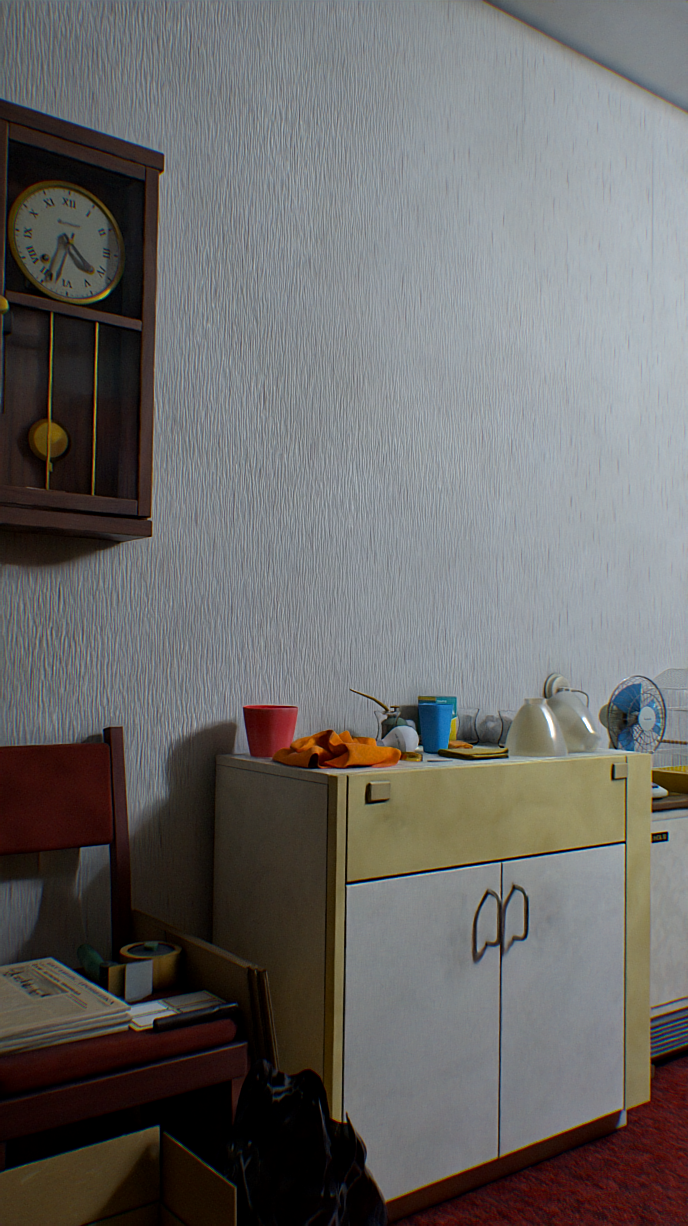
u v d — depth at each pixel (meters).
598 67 2.799
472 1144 1.870
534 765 1.987
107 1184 1.369
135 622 1.947
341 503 2.245
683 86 2.901
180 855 1.994
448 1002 1.841
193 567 2.023
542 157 2.656
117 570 1.927
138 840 1.942
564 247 2.701
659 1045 2.512
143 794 1.950
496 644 2.521
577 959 2.050
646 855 2.188
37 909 1.823
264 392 2.131
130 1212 1.382
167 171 2.006
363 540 2.279
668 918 2.524
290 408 2.169
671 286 2.977
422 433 2.390
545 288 2.653
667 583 2.937
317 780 1.748
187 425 2.022
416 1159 1.790
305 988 1.755
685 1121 2.242
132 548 1.946
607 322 2.800
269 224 2.147
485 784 1.907
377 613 2.299
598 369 2.774
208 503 2.046
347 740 1.918
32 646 1.827
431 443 2.406
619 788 2.139
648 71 2.830
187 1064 1.455
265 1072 1.423
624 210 2.854
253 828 1.904
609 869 2.115
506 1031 1.927
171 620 1.992
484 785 1.906
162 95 2.003
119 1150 1.384
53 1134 1.832
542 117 2.659
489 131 2.542
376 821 1.751
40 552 1.839
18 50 1.833
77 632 1.878
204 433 2.044
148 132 1.983
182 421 2.015
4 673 1.796
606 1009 2.100
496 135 2.557
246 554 2.097
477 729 2.362
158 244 1.991
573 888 2.047
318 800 1.744
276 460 2.145
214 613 2.050
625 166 2.861
